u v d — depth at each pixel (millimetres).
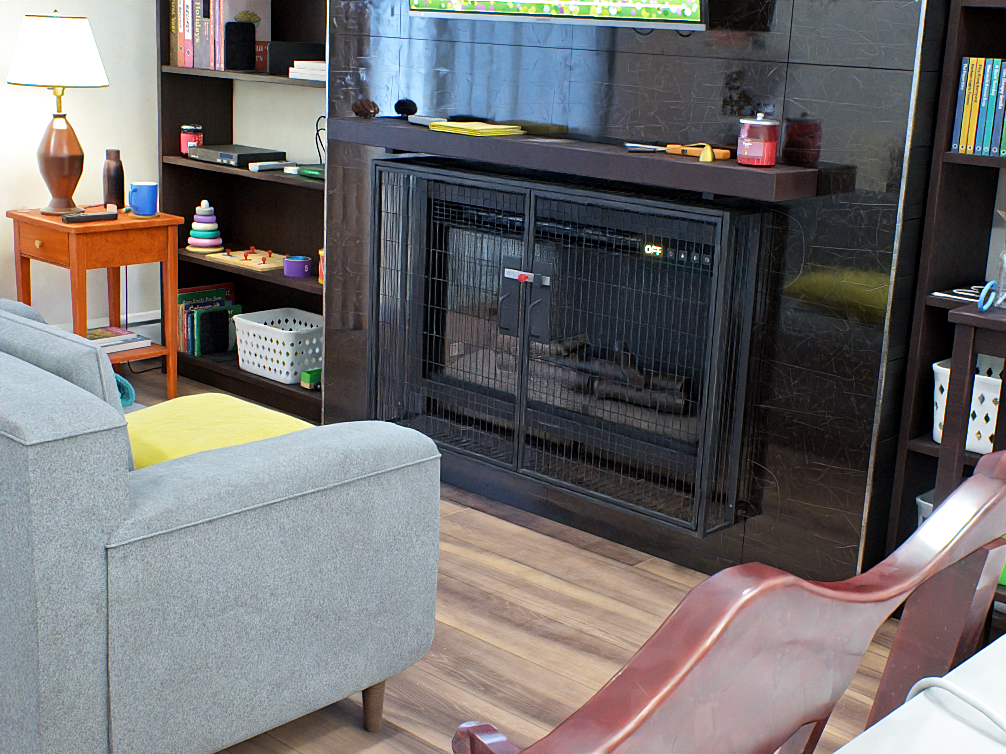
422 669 2783
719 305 3040
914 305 2983
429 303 3658
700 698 612
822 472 3074
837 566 3085
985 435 2924
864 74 2863
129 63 4804
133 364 5012
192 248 4762
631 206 3159
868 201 2900
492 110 3566
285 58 4360
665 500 3382
